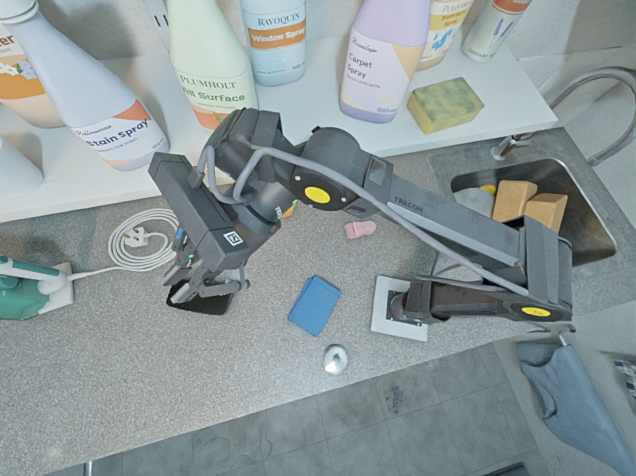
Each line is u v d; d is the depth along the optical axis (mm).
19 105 312
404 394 1431
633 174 804
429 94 374
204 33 236
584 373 1004
